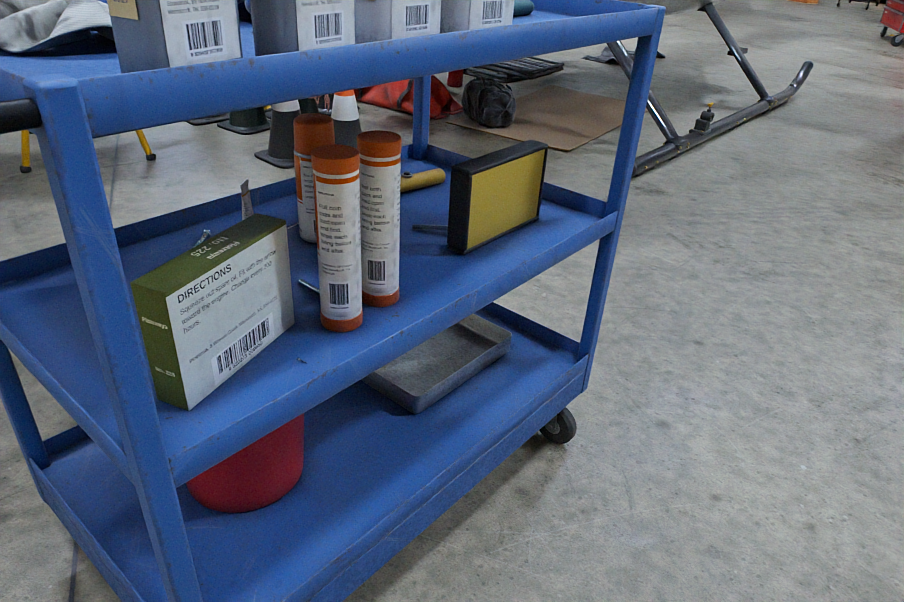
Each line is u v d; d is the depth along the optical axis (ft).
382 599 3.571
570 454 4.627
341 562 2.941
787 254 7.736
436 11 2.447
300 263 3.293
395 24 2.312
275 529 3.145
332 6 2.046
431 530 3.991
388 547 3.233
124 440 1.859
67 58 2.048
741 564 3.892
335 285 2.658
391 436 3.749
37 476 3.341
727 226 8.372
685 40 22.419
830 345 6.051
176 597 2.193
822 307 6.668
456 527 4.021
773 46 22.441
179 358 2.181
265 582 2.894
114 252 1.566
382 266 2.863
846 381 5.569
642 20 3.176
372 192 2.682
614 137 11.601
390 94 12.270
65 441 3.506
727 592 3.720
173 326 2.116
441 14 2.613
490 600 3.601
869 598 3.729
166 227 3.489
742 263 7.456
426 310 2.969
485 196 3.413
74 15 2.086
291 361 2.582
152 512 1.972
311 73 1.814
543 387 4.218
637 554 3.917
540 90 14.346
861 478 4.568
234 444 2.135
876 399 5.371
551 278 6.890
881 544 4.072
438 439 3.748
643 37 3.357
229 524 3.155
